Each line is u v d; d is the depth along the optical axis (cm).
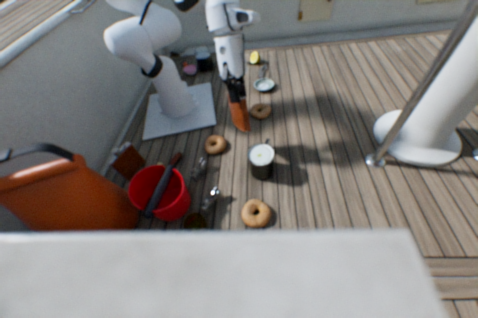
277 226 62.3
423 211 60.2
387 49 112.3
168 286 17.9
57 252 20.8
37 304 18.2
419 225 58.1
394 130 58.8
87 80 79.5
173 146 86.5
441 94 57.0
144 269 18.9
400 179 66.8
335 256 17.9
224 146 81.2
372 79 98.5
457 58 50.9
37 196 45.9
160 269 18.8
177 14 124.9
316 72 106.7
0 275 20.0
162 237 20.5
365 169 70.4
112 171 82.0
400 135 72.1
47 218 47.3
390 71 100.6
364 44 117.9
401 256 17.3
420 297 15.6
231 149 82.1
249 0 118.4
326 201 65.2
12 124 55.7
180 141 87.7
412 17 123.1
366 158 72.5
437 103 58.8
